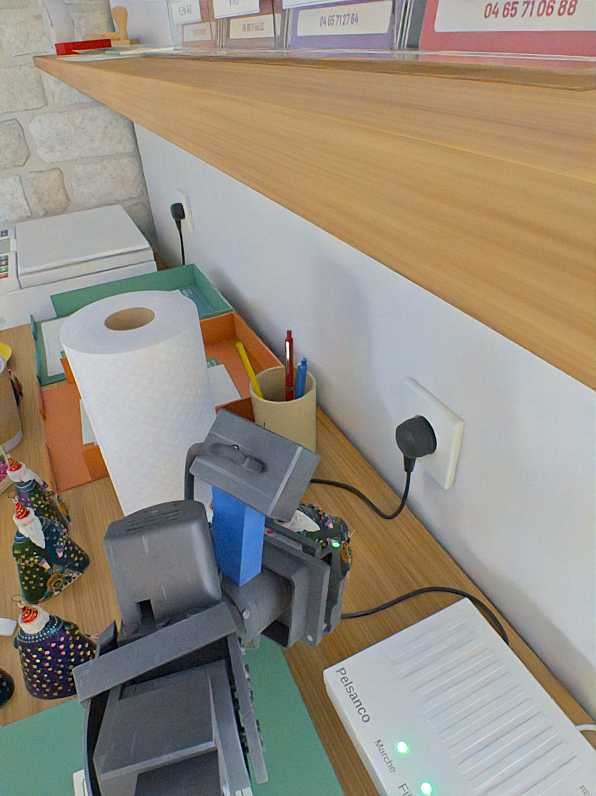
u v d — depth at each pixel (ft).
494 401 1.366
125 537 0.910
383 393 1.917
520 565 1.463
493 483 1.471
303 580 1.178
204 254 3.801
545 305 0.195
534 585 1.430
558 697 1.336
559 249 0.182
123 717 0.720
